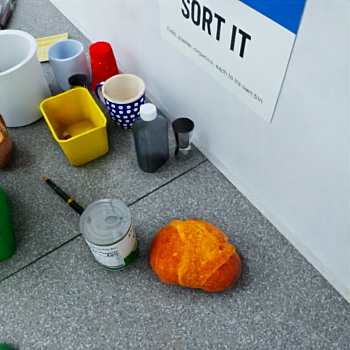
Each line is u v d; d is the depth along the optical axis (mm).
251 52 448
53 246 587
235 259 511
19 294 538
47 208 632
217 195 643
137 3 644
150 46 689
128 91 743
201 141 710
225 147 638
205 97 610
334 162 423
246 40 445
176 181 663
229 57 492
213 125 635
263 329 502
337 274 533
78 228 607
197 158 696
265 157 546
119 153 707
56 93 821
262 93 471
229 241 588
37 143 727
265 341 492
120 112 683
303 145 457
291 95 430
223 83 538
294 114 442
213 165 685
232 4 432
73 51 816
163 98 763
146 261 569
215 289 506
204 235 522
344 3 310
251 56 452
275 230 598
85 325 510
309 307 519
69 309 524
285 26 380
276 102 458
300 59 389
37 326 509
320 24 343
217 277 498
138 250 578
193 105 662
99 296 536
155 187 656
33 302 531
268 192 589
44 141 730
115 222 495
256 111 503
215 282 499
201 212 622
